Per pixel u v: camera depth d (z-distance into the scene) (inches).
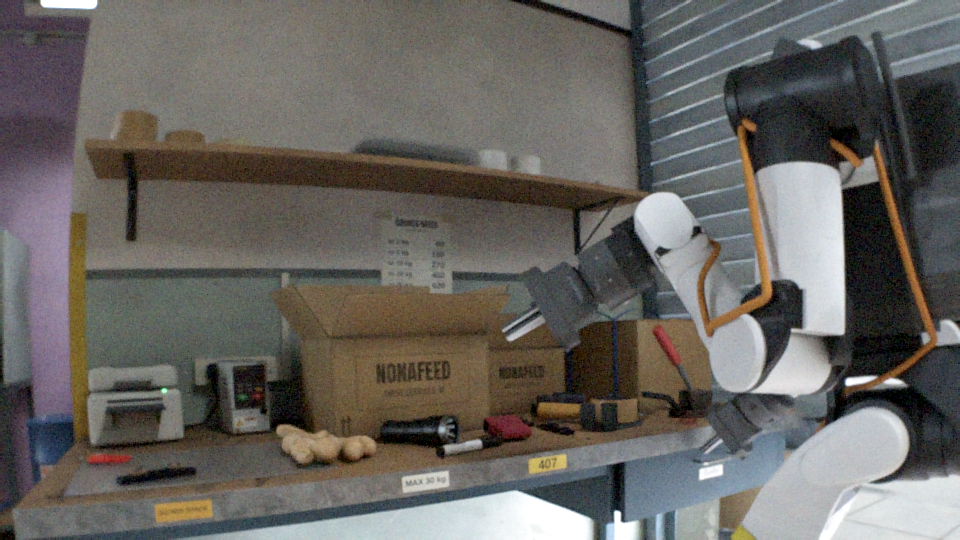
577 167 77.13
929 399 25.03
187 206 53.01
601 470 44.64
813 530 29.39
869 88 20.03
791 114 21.45
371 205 63.00
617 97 80.58
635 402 51.39
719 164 70.80
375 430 45.51
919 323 24.58
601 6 92.30
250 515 30.30
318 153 49.89
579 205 74.23
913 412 25.88
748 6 63.83
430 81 65.94
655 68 78.04
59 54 113.27
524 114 72.70
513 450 40.89
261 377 49.03
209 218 54.22
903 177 24.11
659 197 30.01
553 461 40.49
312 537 60.42
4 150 108.67
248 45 54.94
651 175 80.08
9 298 97.67
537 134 73.78
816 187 21.17
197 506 28.80
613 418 47.39
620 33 80.36
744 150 23.11
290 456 39.34
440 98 66.69
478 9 68.78
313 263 59.97
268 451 41.12
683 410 53.10
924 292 24.17
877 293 25.29
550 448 41.29
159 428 43.42
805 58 20.99
